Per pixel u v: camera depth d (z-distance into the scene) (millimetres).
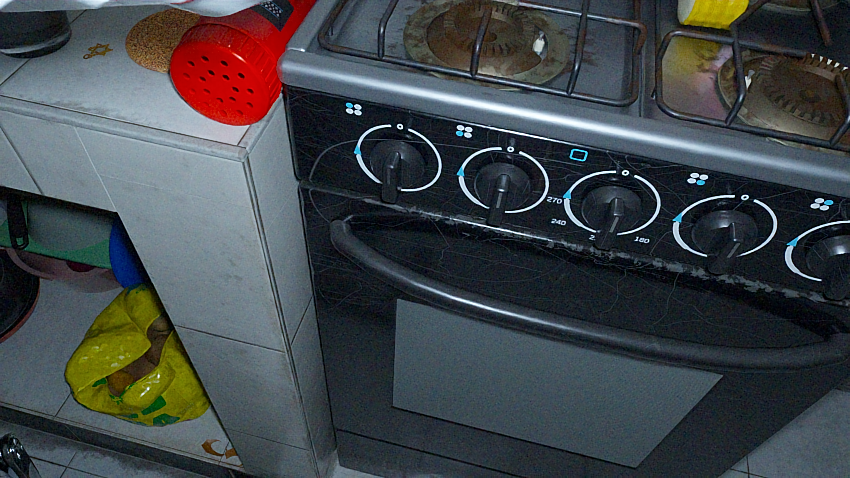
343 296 649
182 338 726
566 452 813
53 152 508
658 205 450
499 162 452
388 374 762
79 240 1238
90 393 1068
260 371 745
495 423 829
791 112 430
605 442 767
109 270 1360
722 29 515
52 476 1170
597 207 446
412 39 477
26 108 472
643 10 521
